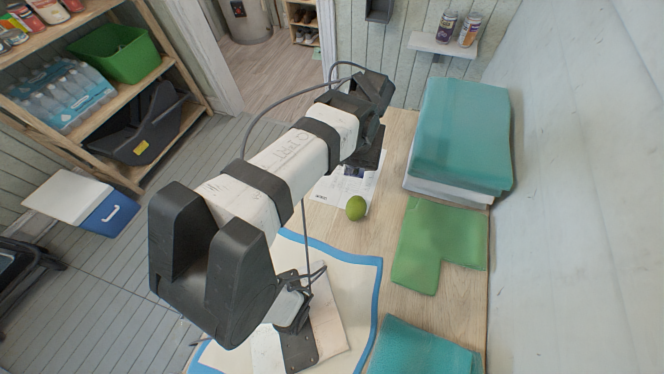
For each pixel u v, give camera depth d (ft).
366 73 1.207
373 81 1.194
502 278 1.789
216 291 0.554
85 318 4.423
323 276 1.911
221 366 1.647
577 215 1.267
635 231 0.954
